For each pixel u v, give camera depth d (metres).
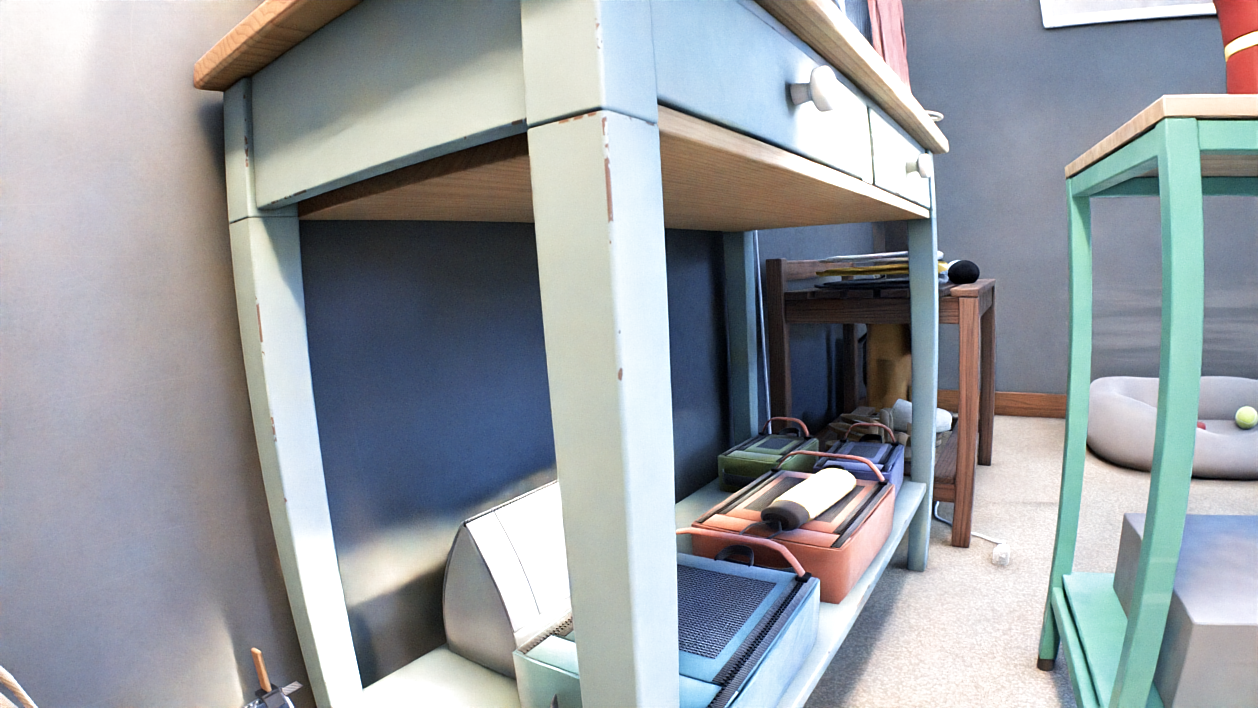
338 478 0.603
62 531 0.398
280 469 0.491
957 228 2.096
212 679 0.490
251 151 0.457
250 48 0.396
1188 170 0.338
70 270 0.402
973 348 1.085
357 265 0.615
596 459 0.288
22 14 0.348
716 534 0.665
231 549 0.513
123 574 0.435
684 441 1.152
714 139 0.350
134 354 0.446
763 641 0.517
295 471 0.502
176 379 0.475
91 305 0.417
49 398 0.392
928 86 2.066
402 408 0.665
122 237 0.433
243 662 0.516
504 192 0.480
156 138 0.448
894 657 0.832
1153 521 0.380
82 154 0.401
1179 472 0.366
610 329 0.273
